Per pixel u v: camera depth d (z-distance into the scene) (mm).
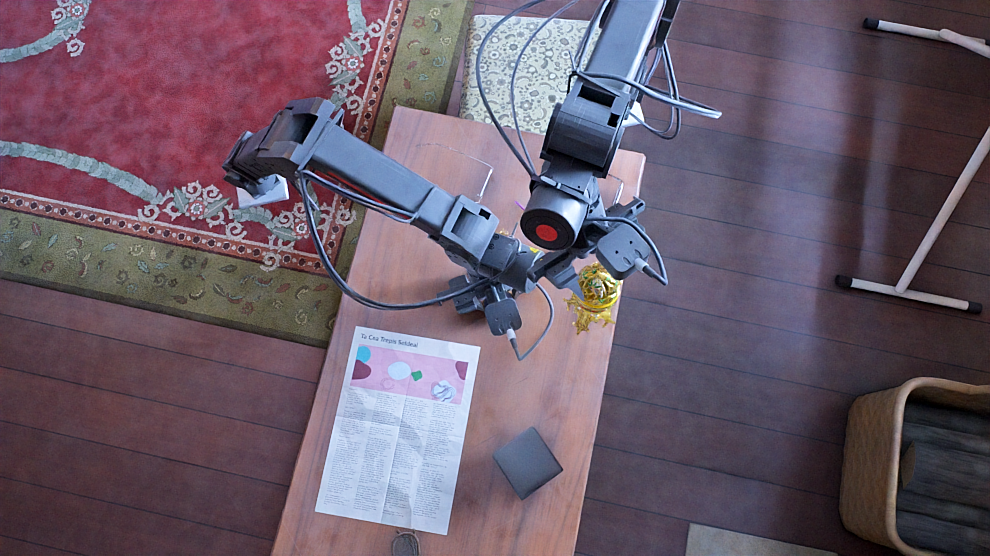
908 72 2049
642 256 779
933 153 1990
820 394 1834
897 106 2024
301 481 1135
